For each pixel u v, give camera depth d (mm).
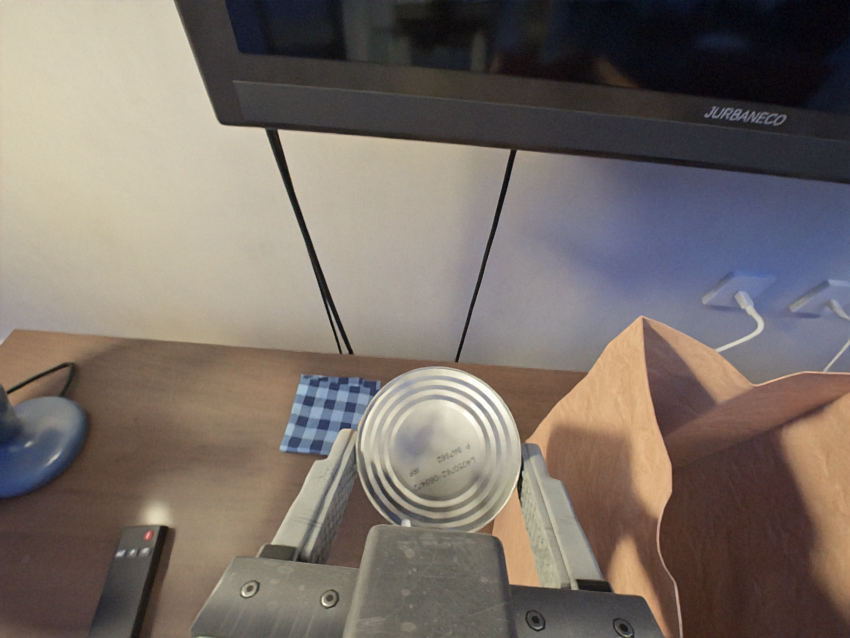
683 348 227
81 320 734
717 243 496
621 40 212
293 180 450
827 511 224
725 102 236
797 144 255
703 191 434
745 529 282
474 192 452
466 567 73
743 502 292
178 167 442
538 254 530
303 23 214
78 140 418
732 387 220
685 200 445
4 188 477
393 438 165
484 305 632
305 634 79
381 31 215
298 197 470
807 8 194
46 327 764
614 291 587
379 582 69
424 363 603
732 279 535
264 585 89
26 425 455
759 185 423
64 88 371
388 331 712
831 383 222
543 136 261
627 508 187
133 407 525
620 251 518
